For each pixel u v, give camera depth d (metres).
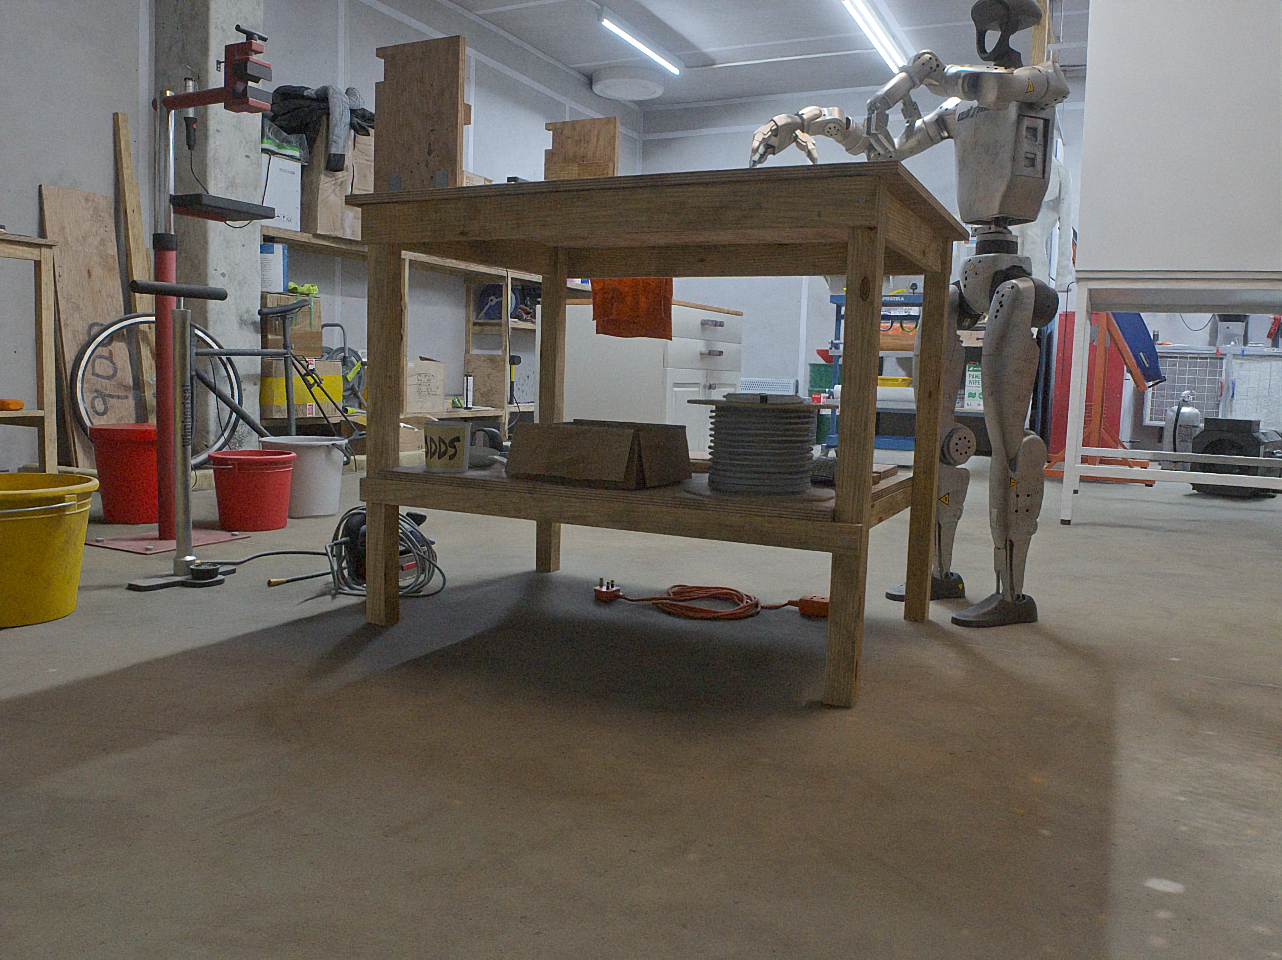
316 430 5.276
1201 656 1.835
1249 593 2.425
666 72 7.352
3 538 1.723
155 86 4.213
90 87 3.947
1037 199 2.039
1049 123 2.002
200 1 4.058
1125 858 1.032
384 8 5.467
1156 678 1.689
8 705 1.373
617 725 1.399
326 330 5.284
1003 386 1.975
